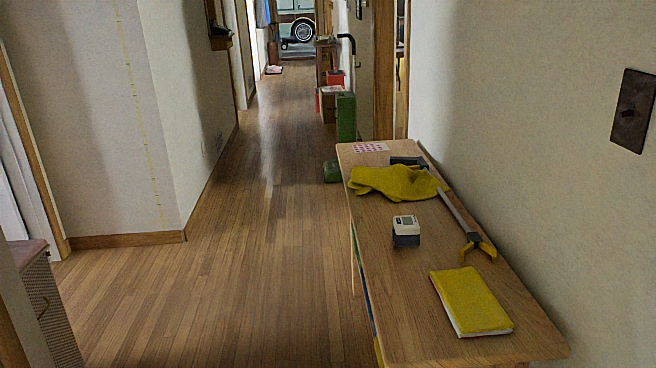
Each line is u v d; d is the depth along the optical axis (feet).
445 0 4.936
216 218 9.989
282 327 6.629
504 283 3.315
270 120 17.535
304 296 7.281
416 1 6.189
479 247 3.746
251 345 6.317
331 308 6.975
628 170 2.248
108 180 8.463
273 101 20.615
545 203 3.080
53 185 8.435
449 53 4.919
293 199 10.724
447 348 2.747
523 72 3.269
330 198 10.681
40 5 7.220
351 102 10.835
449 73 4.965
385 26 9.768
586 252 2.646
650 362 2.183
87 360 6.196
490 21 3.786
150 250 8.842
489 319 2.867
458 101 4.728
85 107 7.901
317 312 6.903
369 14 10.632
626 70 2.190
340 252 8.456
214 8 13.489
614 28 2.281
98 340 6.553
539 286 3.242
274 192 11.153
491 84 3.851
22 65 7.562
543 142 3.053
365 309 6.917
